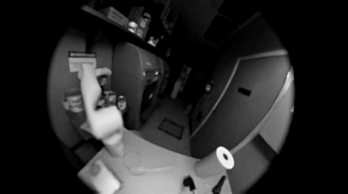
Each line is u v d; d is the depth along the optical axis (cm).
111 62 78.9
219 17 87.6
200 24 137.1
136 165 25.4
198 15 108.2
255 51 52.4
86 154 48.5
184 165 33.7
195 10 96.6
